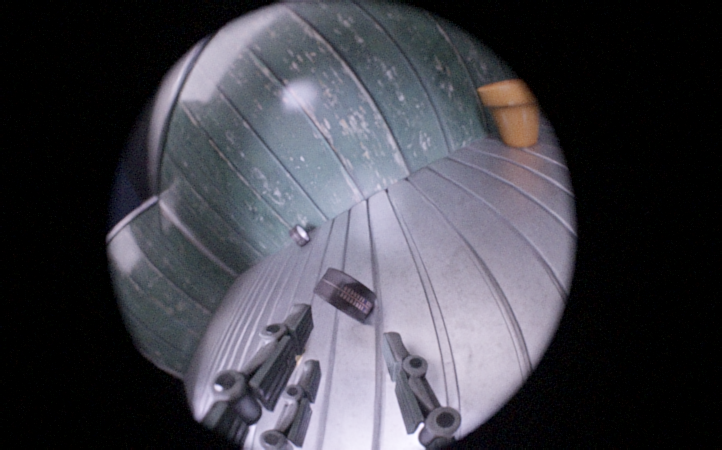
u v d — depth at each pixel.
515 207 0.106
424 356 0.088
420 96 0.222
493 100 0.117
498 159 0.166
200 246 0.654
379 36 0.145
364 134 0.297
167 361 0.237
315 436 0.063
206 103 0.234
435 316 0.116
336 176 0.369
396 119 0.265
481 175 0.177
